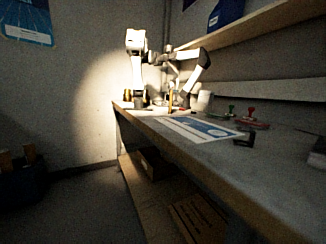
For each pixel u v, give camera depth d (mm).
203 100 925
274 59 686
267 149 320
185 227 714
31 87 1117
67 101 1259
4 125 1097
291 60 632
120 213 1026
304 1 472
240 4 756
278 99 643
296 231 132
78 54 1216
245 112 830
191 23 1207
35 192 1073
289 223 138
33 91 1129
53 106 1216
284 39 650
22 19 1011
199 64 845
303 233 129
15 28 1005
